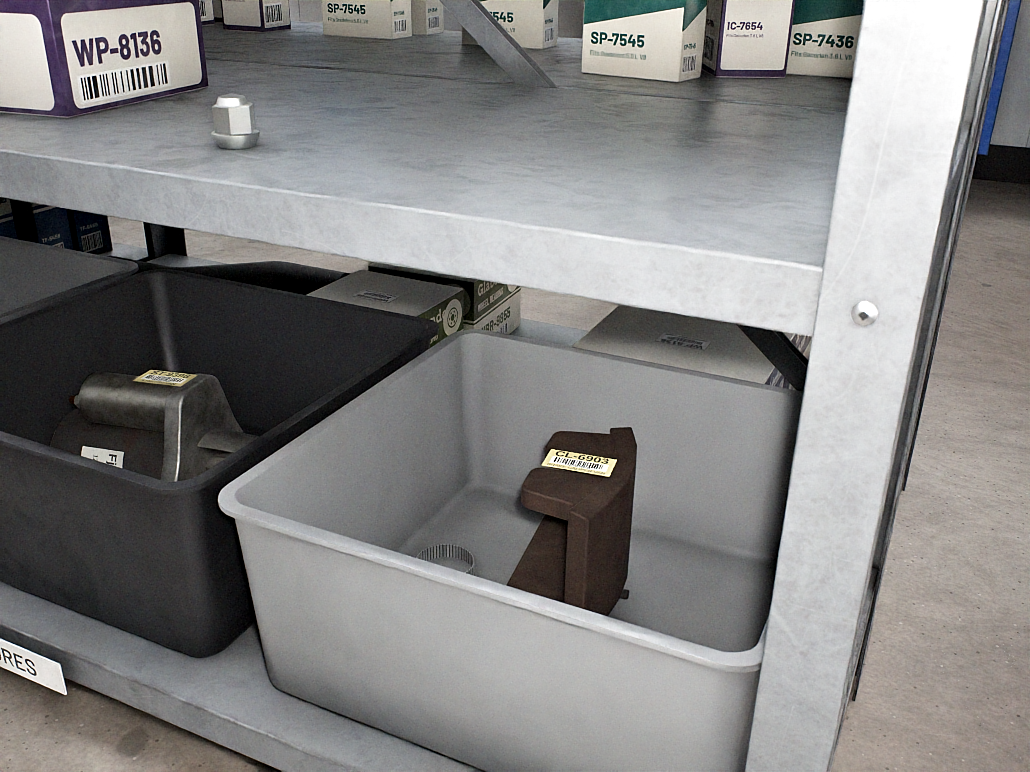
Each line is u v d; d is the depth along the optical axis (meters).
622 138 0.619
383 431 0.804
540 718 0.589
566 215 0.448
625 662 0.539
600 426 0.884
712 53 0.898
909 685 0.893
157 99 0.733
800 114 0.712
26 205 1.501
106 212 0.545
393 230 0.465
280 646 0.676
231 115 0.561
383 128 0.638
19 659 0.756
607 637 0.537
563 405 0.893
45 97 0.653
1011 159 2.728
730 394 0.819
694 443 0.848
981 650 0.938
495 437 0.938
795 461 0.416
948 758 0.814
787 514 0.427
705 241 0.413
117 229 2.201
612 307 1.787
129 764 0.796
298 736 0.665
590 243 0.422
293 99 0.742
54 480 0.711
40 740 0.818
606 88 0.818
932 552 1.087
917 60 0.339
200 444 0.866
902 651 0.935
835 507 0.415
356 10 1.166
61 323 0.959
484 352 0.912
